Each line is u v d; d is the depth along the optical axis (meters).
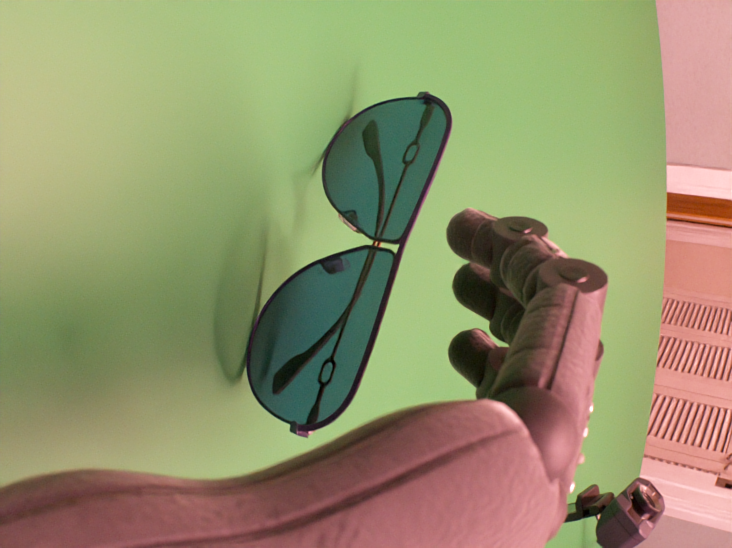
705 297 2.912
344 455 0.079
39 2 0.144
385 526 0.071
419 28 0.284
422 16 0.284
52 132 0.157
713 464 1.852
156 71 0.180
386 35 0.265
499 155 0.365
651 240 0.748
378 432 0.082
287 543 0.067
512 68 0.365
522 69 0.377
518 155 0.386
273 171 0.227
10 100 0.144
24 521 0.056
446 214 0.326
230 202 0.213
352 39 0.248
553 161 0.435
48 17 0.147
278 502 0.071
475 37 0.326
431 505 0.074
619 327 0.666
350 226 0.223
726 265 2.804
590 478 0.696
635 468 0.976
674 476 1.428
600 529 0.404
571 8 0.437
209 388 0.218
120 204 0.179
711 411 2.137
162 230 0.193
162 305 0.197
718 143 0.969
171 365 0.203
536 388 0.095
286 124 0.228
